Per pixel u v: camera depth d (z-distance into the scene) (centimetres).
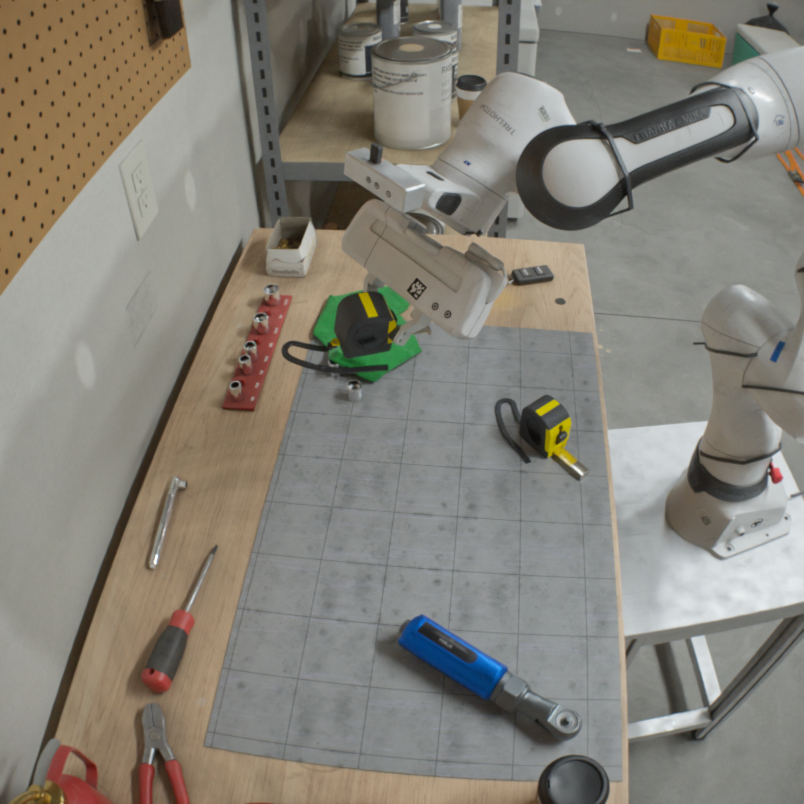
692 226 299.0
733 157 68.9
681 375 234.5
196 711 73.2
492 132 72.6
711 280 271.6
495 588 84.1
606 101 392.7
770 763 142.7
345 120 153.4
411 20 206.6
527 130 72.8
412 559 87.2
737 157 68.0
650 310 258.3
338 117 154.6
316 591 84.1
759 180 332.3
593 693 74.2
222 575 85.7
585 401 105.0
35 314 71.8
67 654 79.8
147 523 90.9
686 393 228.7
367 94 163.7
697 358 240.3
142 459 102.3
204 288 123.4
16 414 69.3
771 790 137.9
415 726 72.3
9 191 60.8
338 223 202.4
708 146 64.1
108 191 85.4
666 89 411.9
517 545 88.3
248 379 108.4
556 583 84.3
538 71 423.8
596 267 276.6
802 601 100.1
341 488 94.8
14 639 68.2
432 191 70.6
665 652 166.6
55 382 77.1
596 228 296.0
